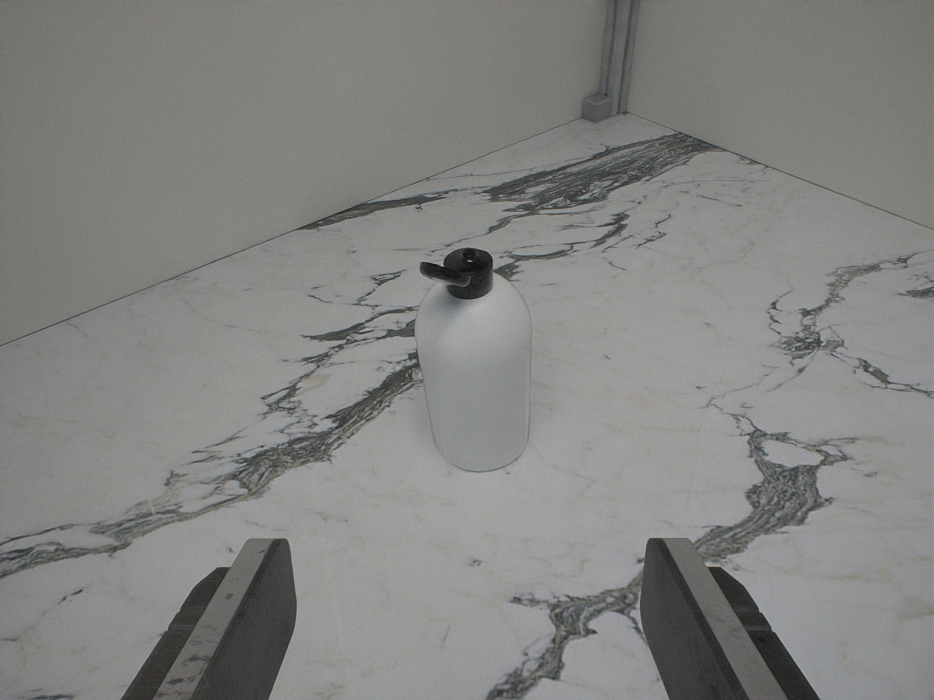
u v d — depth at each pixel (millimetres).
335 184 651
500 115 730
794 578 335
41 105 460
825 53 573
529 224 626
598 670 308
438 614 335
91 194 516
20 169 476
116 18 457
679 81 724
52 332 553
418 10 593
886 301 497
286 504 396
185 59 499
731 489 379
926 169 547
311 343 513
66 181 499
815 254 551
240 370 495
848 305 497
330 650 326
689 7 669
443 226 636
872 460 387
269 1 511
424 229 635
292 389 474
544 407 441
